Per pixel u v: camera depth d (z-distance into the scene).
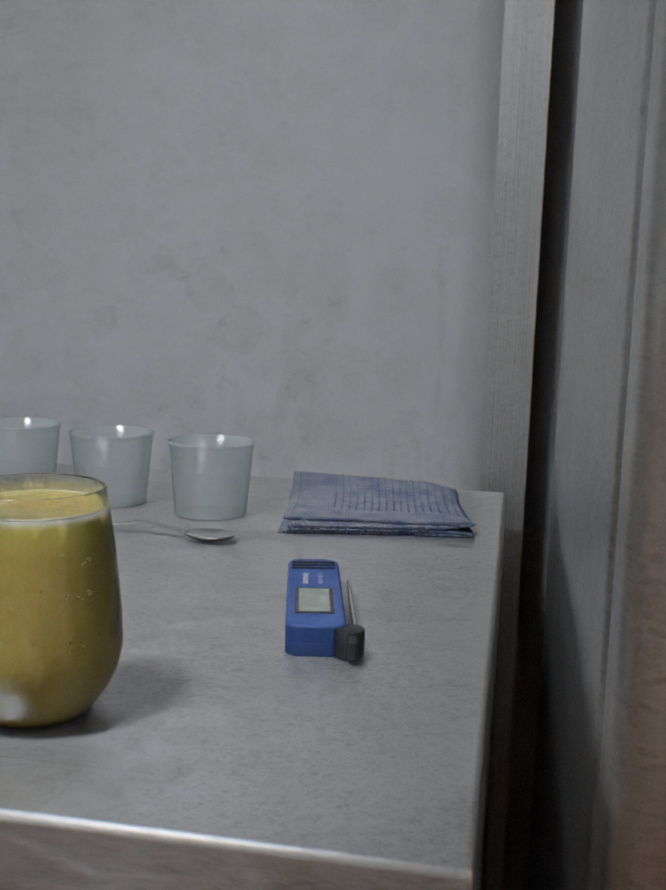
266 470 1.207
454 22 1.100
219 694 0.517
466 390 1.153
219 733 0.472
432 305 1.146
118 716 0.487
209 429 1.216
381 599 0.682
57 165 1.204
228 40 1.147
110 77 1.180
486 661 0.575
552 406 1.139
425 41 1.108
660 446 0.347
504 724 1.136
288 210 1.159
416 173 1.129
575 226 0.872
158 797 0.412
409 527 0.855
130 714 0.490
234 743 0.463
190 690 0.521
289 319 1.177
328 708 0.504
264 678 0.540
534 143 1.046
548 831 0.752
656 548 0.352
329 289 1.163
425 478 1.174
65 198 1.208
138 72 1.173
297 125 1.144
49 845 0.396
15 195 1.218
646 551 0.353
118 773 0.431
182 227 1.189
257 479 1.086
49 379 1.243
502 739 1.138
